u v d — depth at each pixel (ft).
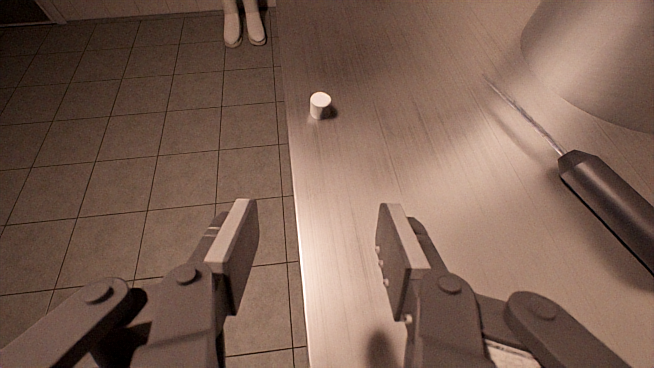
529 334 0.194
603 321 0.709
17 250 3.824
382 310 0.724
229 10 5.807
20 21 6.291
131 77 5.528
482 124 1.032
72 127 4.900
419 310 0.207
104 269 3.692
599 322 0.708
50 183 4.343
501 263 0.782
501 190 0.896
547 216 0.851
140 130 4.859
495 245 0.807
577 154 0.857
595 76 0.977
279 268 3.687
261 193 4.238
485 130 1.017
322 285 0.755
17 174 4.428
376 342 0.689
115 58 5.818
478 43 1.267
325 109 1.010
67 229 3.970
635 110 0.962
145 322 0.213
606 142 0.988
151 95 5.279
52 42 6.094
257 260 3.740
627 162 0.946
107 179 4.374
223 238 0.281
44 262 3.741
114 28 6.337
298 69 1.186
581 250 0.799
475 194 0.889
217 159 4.550
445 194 0.889
